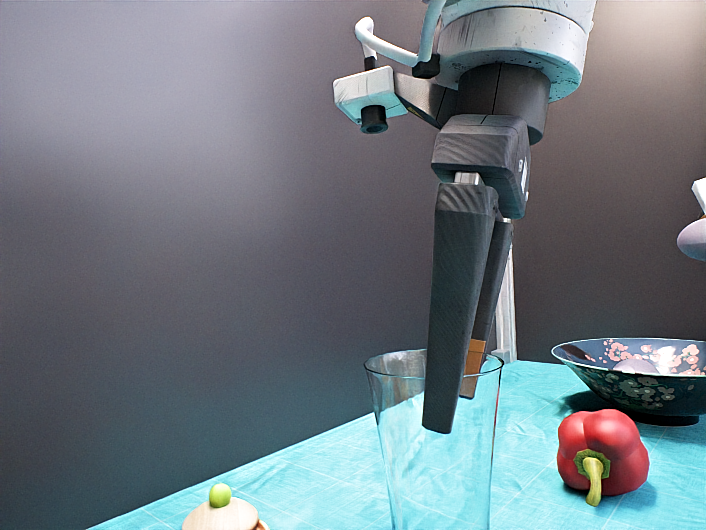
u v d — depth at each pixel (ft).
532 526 1.277
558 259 3.129
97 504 1.393
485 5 0.769
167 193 1.579
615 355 2.408
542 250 3.194
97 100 1.425
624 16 2.824
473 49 0.775
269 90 1.908
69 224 1.359
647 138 2.772
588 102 2.971
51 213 1.327
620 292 2.897
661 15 2.703
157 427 1.532
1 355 1.233
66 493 1.335
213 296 1.695
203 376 1.657
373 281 2.355
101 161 1.428
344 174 2.221
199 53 1.681
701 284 2.633
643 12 2.760
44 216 1.314
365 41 0.880
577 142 3.023
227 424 1.722
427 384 0.745
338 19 2.221
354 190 2.270
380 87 0.897
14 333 1.255
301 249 2.010
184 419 1.601
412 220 2.618
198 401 1.640
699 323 2.646
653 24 2.730
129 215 1.485
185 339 1.611
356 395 2.239
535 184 3.207
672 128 2.691
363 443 1.928
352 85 0.919
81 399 1.370
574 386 2.611
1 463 1.227
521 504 1.393
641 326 2.831
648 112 2.764
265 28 1.902
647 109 2.766
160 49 1.575
